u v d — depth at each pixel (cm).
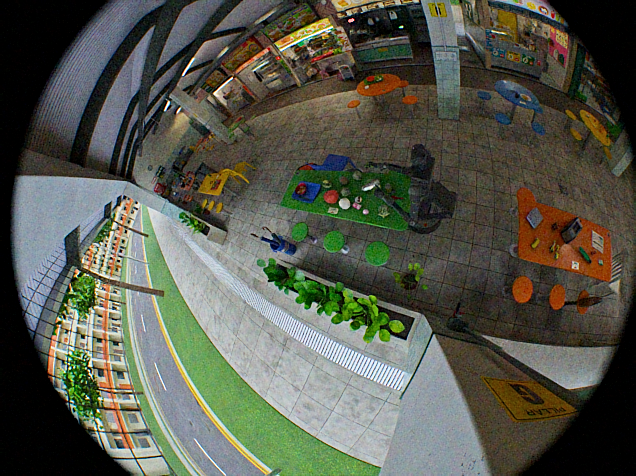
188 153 1097.3
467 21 220.6
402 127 304.5
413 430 24.3
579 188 95.8
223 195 522.2
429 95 302.6
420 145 123.7
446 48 139.9
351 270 256.4
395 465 15.3
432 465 7.6
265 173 446.8
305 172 262.7
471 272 179.6
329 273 270.1
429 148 264.0
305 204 239.1
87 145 54.5
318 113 448.6
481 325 149.5
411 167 172.0
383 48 373.7
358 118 367.0
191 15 105.1
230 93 820.8
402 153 285.1
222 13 144.8
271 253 337.4
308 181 252.6
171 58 208.7
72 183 28.1
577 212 96.9
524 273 139.0
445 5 75.7
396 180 191.4
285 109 560.3
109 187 120.8
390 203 160.0
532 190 156.6
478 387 19.0
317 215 319.2
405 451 18.2
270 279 223.6
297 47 504.7
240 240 397.2
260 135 561.5
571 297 78.5
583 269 51.4
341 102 423.8
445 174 237.5
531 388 11.4
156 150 870.6
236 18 235.6
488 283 163.3
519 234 110.2
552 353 44.1
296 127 468.4
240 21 263.8
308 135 424.7
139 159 776.4
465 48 304.6
